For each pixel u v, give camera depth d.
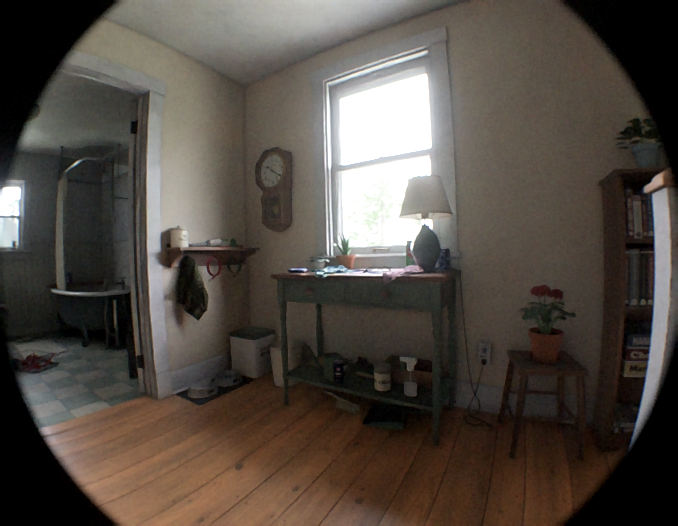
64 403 1.629
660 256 0.489
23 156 3.111
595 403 1.318
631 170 1.016
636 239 1.034
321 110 2.076
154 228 1.823
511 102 1.491
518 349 1.525
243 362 2.217
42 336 3.193
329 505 0.993
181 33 1.749
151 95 1.770
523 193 1.490
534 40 1.401
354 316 2.020
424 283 1.325
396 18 1.739
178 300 1.962
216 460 1.241
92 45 1.412
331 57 2.040
